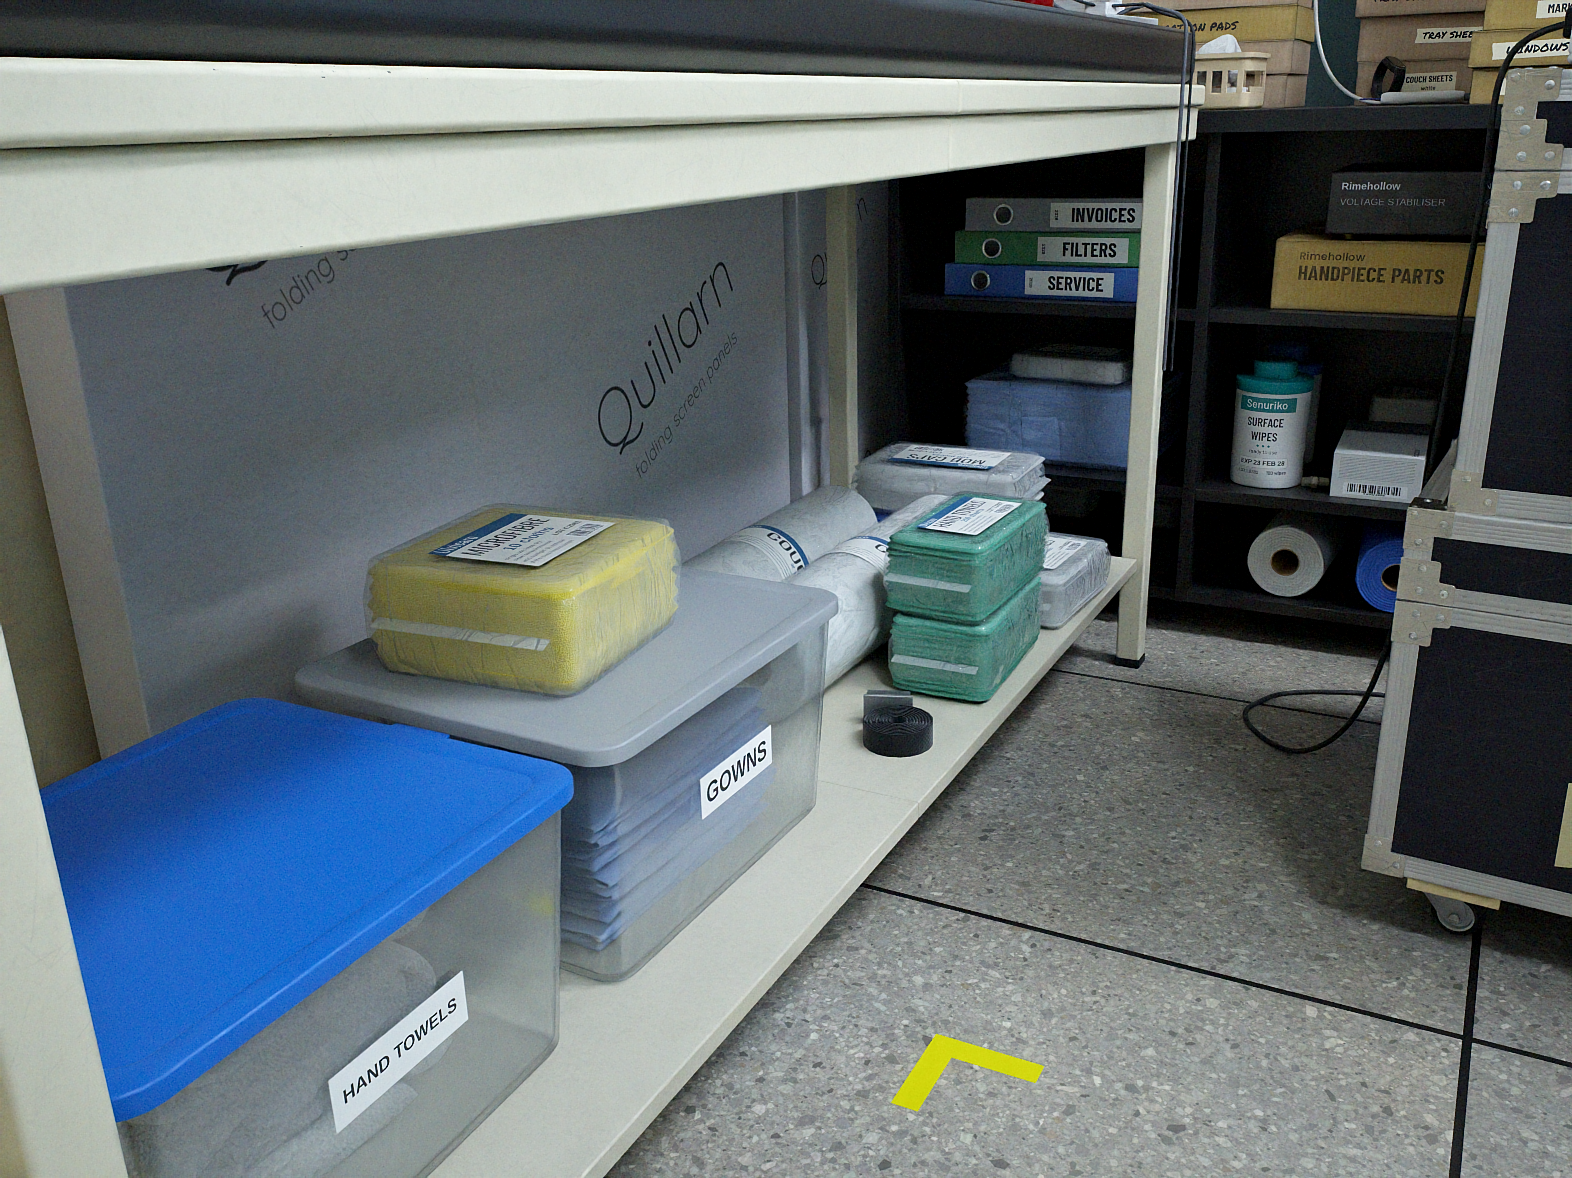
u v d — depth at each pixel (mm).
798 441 2122
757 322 1968
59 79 419
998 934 1364
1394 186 1812
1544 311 1108
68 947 485
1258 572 2063
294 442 1241
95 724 1178
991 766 1712
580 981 1022
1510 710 1204
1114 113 1461
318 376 1255
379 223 554
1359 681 1934
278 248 511
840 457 2119
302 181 516
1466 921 1333
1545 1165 1052
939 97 1020
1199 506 2086
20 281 425
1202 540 2146
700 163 758
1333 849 1503
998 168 2447
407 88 547
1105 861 1491
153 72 447
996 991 1276
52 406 1072
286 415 1228
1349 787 1638
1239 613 2203
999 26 1136
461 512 1455
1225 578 2145
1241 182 2037
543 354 1543
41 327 1048
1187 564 2077
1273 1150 1074
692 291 1803
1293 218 2245
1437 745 1247
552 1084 914
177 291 1112
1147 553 1946
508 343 1487
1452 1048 1184
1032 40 1211
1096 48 1381
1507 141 1085
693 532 1888
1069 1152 1078
